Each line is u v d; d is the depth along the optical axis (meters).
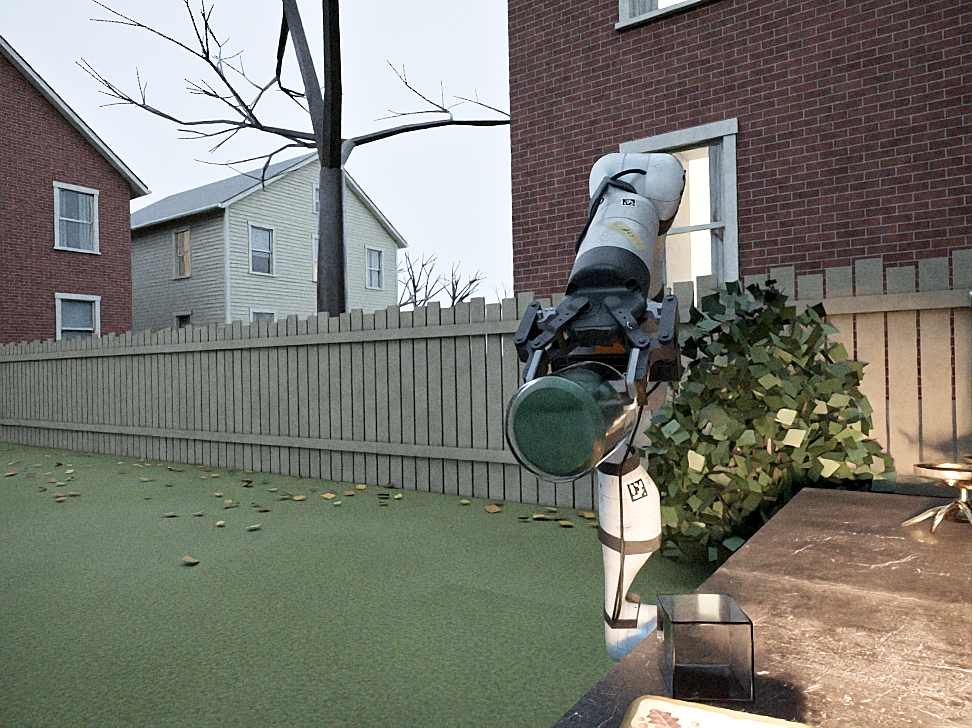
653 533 0.969
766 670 0.682
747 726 0.389
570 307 0.585
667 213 0.716
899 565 1.022
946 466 1.171
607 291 0.596
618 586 0.976
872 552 1.095
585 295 0.603
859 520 1.317
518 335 0.588
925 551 1.094
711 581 0.965
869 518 1.332
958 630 0.772
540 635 2.498
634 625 1.006
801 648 0.732
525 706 1.975
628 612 1.033
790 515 1.372
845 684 0.649
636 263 0.595
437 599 2.912
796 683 0.653
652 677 0.671
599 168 0.714
